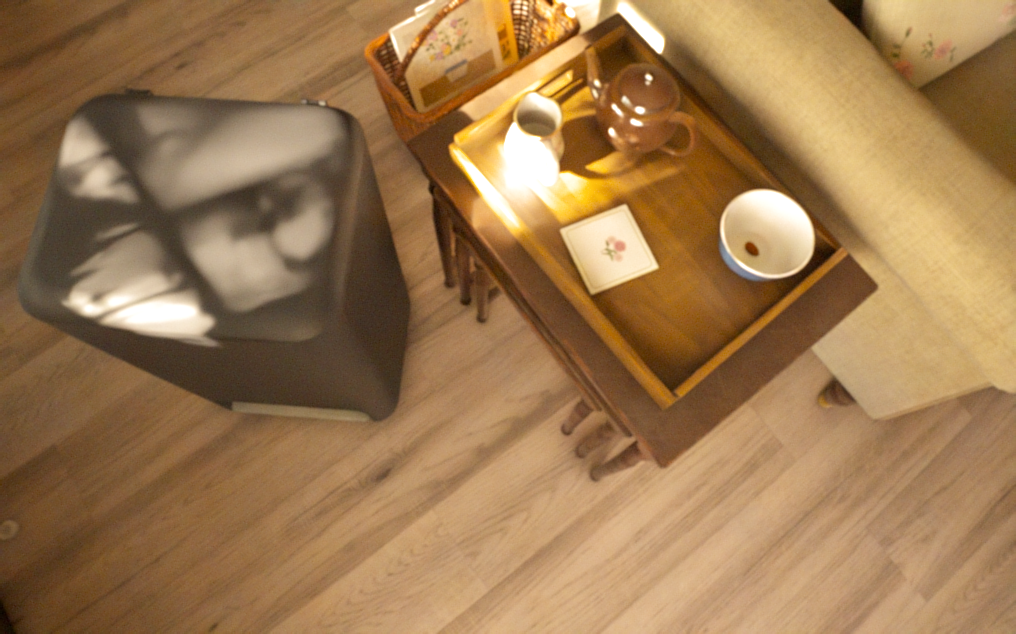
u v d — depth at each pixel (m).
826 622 1.252
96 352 1.363
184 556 1.247
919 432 1.375
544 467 1.325
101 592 1.218
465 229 0.952
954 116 1.087
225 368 0.913
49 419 1.315
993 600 1.274
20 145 1.509
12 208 1.458
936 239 0.835
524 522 1.291
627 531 1.293
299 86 1.583
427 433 1.337
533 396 1.369
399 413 1.348
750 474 1.336
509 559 1.269
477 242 0.944
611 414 0.875
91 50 1.599
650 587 1.262
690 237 0.878
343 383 0.969
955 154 0.856
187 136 0.794
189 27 1.629
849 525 1.311
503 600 1.246
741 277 0.863
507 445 1.336
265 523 1.272
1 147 1.506
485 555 1.269
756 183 0.901
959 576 1.285
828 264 0.825
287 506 1.284
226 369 0.919
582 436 1.347
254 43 1.619
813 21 0.912
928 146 0.858
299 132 0.801
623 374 0.826
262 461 1.308
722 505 1.315
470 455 1.327
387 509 1.289
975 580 1.284
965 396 1.404
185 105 0.809
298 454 1.315
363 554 1.262
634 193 0.896
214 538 1.260
